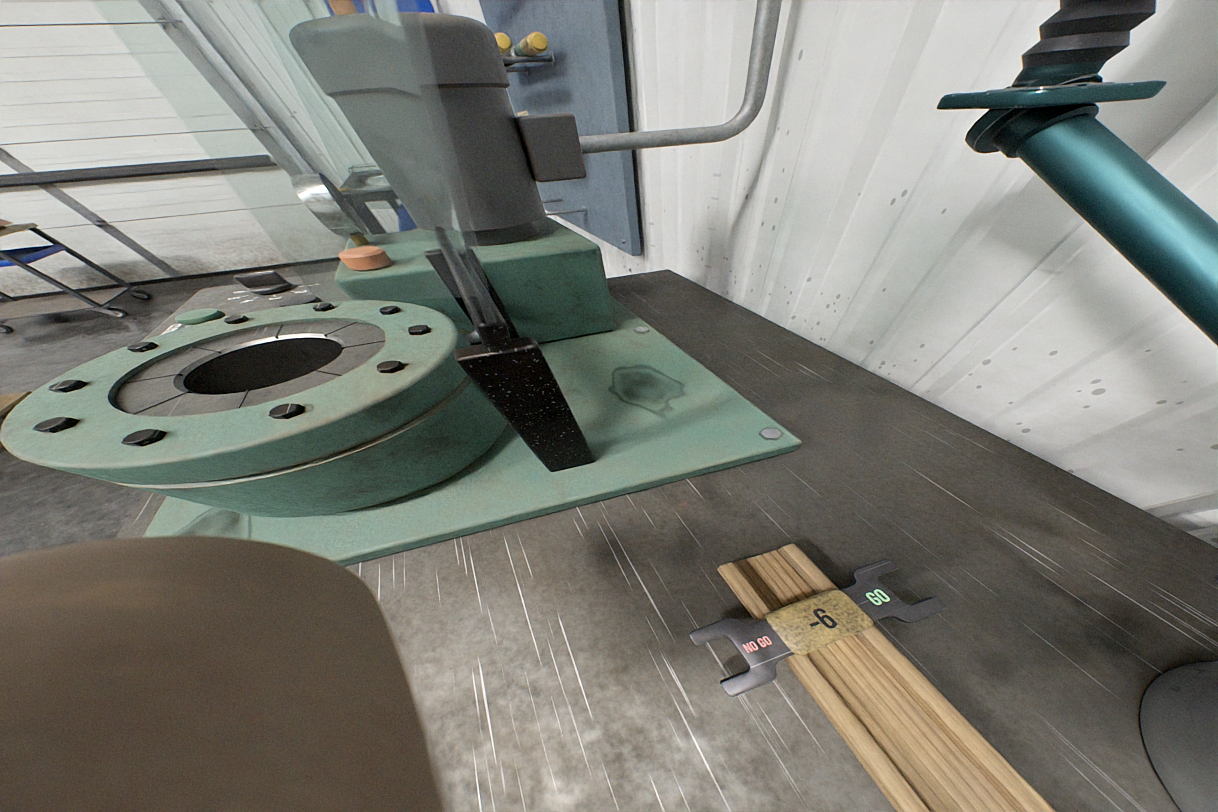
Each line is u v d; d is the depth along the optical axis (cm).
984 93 18.0
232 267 327.0
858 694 20.5
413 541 28.1
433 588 27.0
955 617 23.7
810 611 22.1
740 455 32.9
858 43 33.1
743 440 34.2
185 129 249.5
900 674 20.3
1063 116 17.7
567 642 23.8
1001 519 28.9
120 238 288.6
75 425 21.6
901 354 45.1
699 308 61.9
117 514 122.9
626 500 32.2
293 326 31.7
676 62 52.2
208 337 30.1
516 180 37.2
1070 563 26.0
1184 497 29.6
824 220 42.8
